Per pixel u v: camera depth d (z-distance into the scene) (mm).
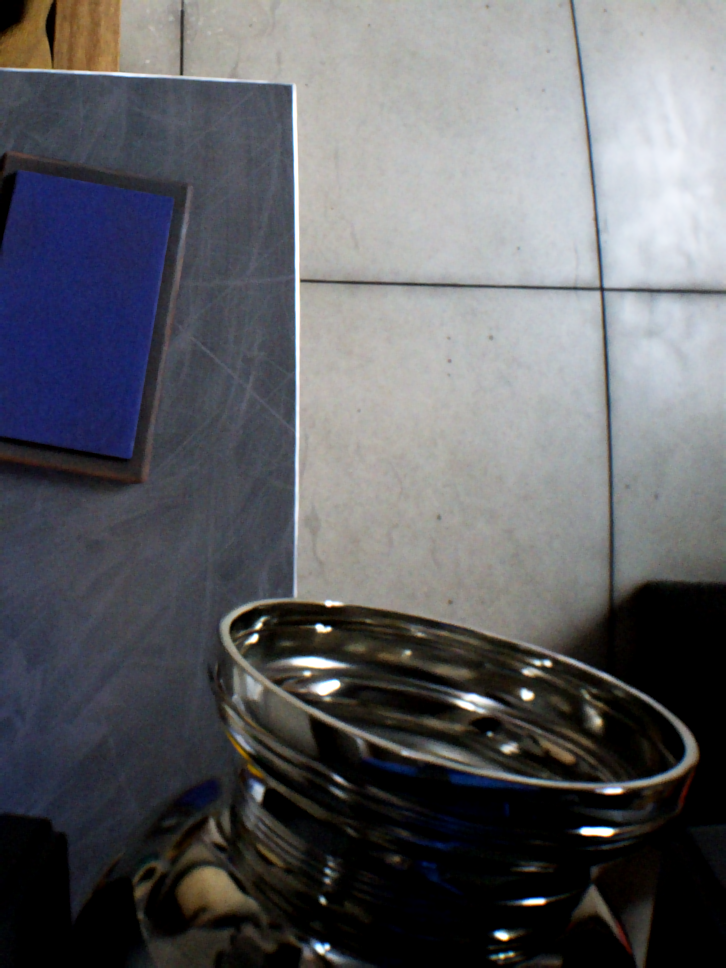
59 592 325
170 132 369
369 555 1159
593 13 1369
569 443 1208
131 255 344
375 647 116
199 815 91
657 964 76
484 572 1161
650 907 1053
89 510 333
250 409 345
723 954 62
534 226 1279
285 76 1309
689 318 1261
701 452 1214
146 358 335
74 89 371
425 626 116
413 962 69
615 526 1183
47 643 320
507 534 1174
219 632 94
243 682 83
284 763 77
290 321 354
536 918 72
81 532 331
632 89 1342
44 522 331
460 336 1235
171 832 90
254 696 81
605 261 1273
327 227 1260
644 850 1073
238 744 83
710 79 1358
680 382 1237
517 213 1282
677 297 1267
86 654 320
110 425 329
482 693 111
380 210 1270
